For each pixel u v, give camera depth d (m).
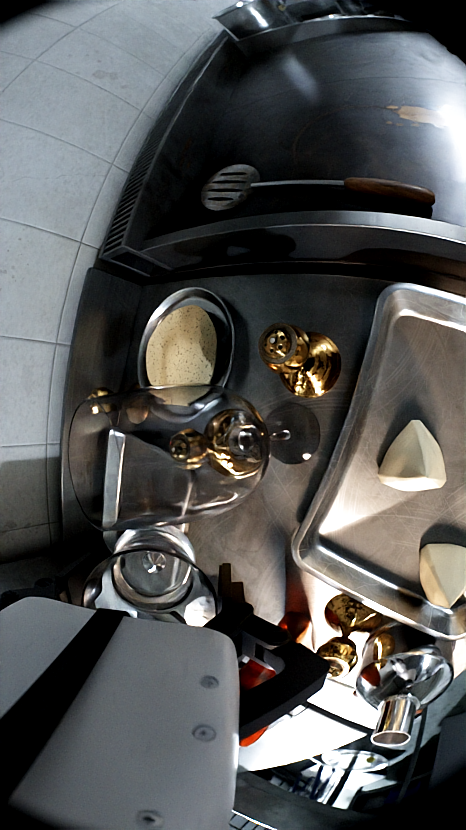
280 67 0.197
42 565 0.421
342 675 0.130
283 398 0.278
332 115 0.180
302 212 0.193
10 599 0.082
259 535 0.295
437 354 0.168
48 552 0.485
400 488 0.179
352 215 0.164
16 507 0.409
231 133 0.307
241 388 0.314
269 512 0.287
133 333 0.474
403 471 0.161
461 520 0.146
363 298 0.213
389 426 0.202
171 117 0.277
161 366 0.387
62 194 0.298
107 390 0.398
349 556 0.220
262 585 0.288
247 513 0.307
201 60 0.227
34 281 0.334
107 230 0.370
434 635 0.117
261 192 0.281
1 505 0.382
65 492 0.452
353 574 0.205
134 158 0.354
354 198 0.200
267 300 0.287
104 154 0.308
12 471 0.392
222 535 0.333
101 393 0.388
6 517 0.393
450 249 0.124
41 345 0.382
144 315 0.451
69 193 0.306
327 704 0.192
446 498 0.160
